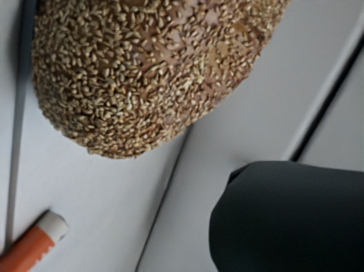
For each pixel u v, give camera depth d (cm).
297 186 12.5
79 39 24.7
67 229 40.5
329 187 12.3
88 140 27.3
